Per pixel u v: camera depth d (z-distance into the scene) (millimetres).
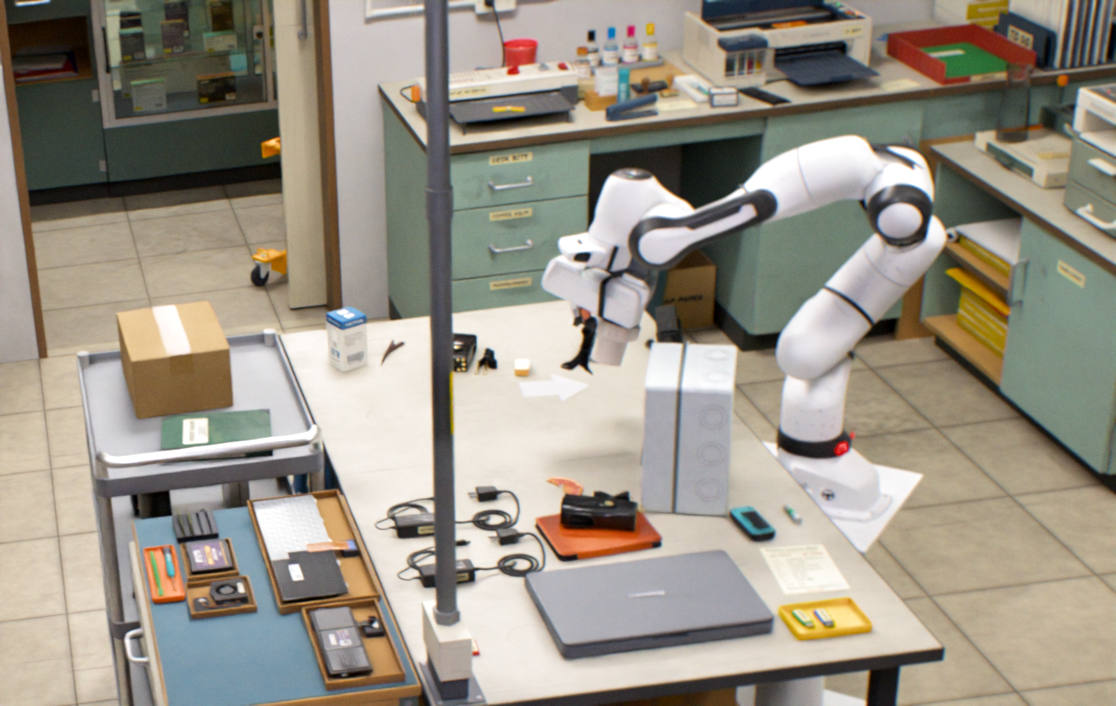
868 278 3330
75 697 4317
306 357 4065
